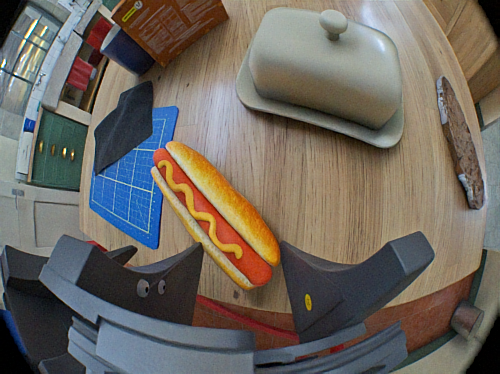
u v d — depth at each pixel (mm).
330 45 107
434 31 113
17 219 359
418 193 125
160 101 224
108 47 159
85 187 275
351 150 152
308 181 160
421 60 128
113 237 227
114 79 288
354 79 103
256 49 126
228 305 916
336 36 102
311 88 130
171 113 211
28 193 508
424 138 126
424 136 126
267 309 155
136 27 148
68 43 655
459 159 97
